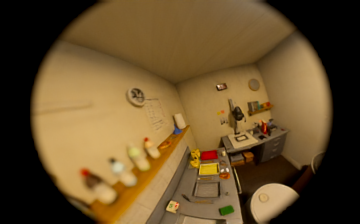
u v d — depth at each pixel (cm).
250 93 118.7
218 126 153.9
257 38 30.5
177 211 22.0
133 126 46.0
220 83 136.7
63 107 9.3
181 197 37.1
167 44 44.9
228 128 147.4
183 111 162.9
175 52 59.3
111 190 10.1
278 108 79.1
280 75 52.6
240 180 72.8
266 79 89.3
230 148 102.6
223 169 58.3
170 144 58.2
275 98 82.0
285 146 57.9
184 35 37.3
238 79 122.0
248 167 91.5
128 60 47.9
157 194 31.3
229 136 138.3
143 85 67.4
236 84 125.9
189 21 23.3
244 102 127.1
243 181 67.6
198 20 22.5
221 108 145.8
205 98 152.5
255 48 49.2
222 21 21.4
